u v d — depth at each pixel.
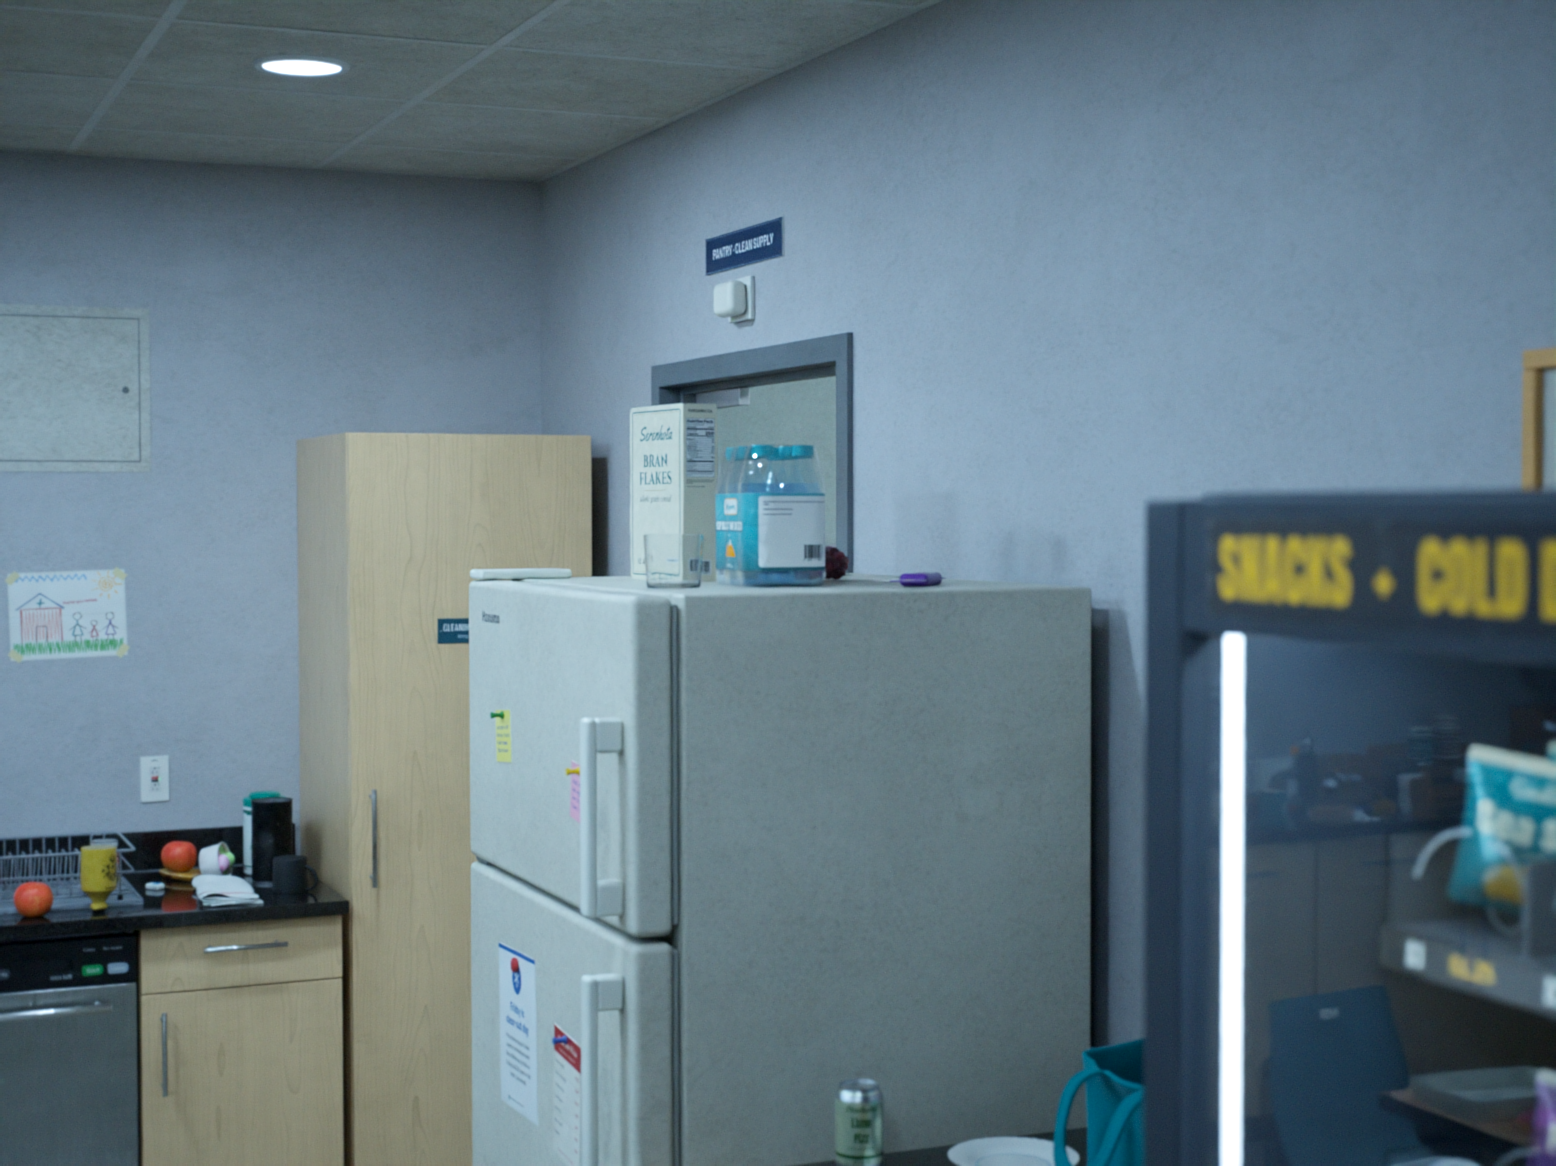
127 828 5.596
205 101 4.798
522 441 5.356
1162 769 1.775
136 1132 5.022
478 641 3.748
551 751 3.387
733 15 3.975
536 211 5.977
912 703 3.223
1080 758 3.338
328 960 5.192
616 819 3.118
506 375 5.956
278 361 5.714
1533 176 2.546
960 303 3.812
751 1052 3.137
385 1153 5.270
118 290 5.552
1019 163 3.621
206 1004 5.083
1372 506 1.532
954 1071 3.267
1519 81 2.565
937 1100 3.257
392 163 5.663
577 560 5.420
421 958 5.292
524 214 5.964
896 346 4.038
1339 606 1.566
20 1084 4.919
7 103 4.815
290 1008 5.160
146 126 5.109
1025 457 3.617
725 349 4.789
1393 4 2.765
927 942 3.243
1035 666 3.303
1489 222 2.614
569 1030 3.326
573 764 3.287
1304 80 2.931
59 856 5.512
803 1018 3.167
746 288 4.646
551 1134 3.415
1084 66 3.433
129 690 5.589
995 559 3.713
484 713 3.721
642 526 3.718
